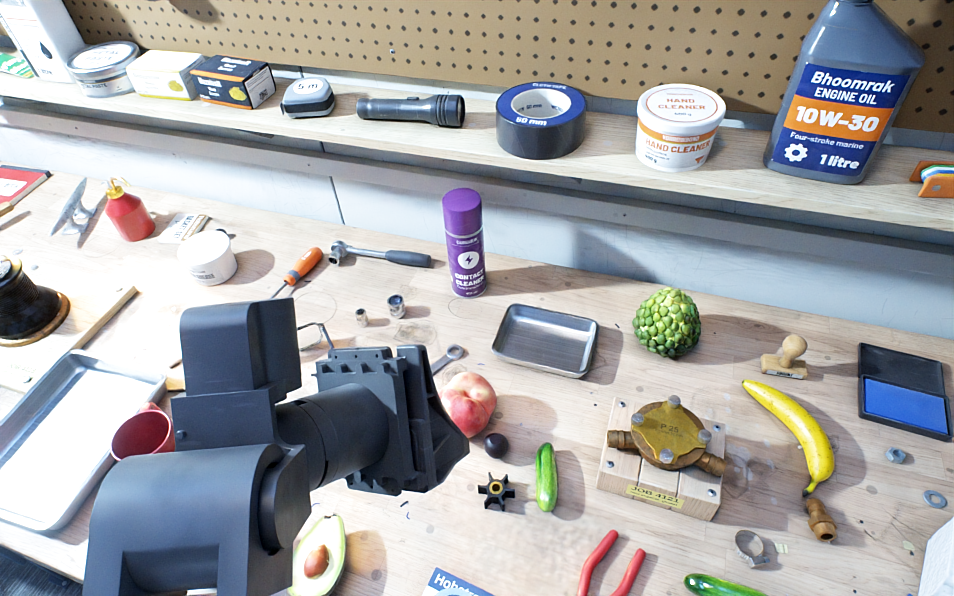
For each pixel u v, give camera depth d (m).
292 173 1.198
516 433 0.870
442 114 0.842
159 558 0.235
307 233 1.226
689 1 0.708
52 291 1.085
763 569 0.718
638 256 1.043
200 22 0.979
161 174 1.353
